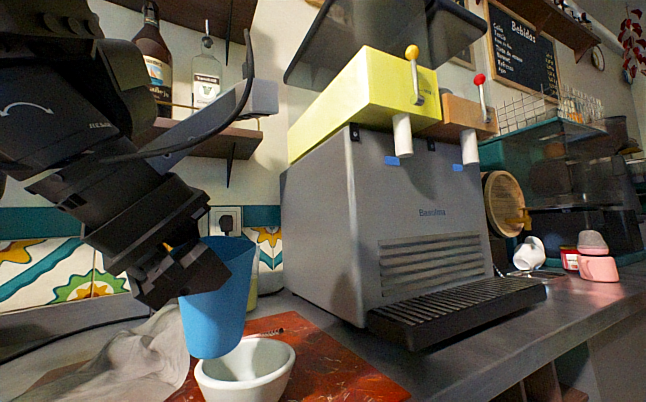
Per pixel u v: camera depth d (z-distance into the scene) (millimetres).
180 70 738
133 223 160
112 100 187
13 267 540
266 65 873
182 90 733
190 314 219
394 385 280
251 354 309
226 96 208
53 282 561
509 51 1776
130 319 590
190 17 725
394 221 467
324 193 511
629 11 2545
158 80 575
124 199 166
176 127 191
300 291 622
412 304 416
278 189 834
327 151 500
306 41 610
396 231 466
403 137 443
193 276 162
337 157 466
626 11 2540
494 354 340
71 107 151
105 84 182
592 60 2575
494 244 883
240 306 238
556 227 886
